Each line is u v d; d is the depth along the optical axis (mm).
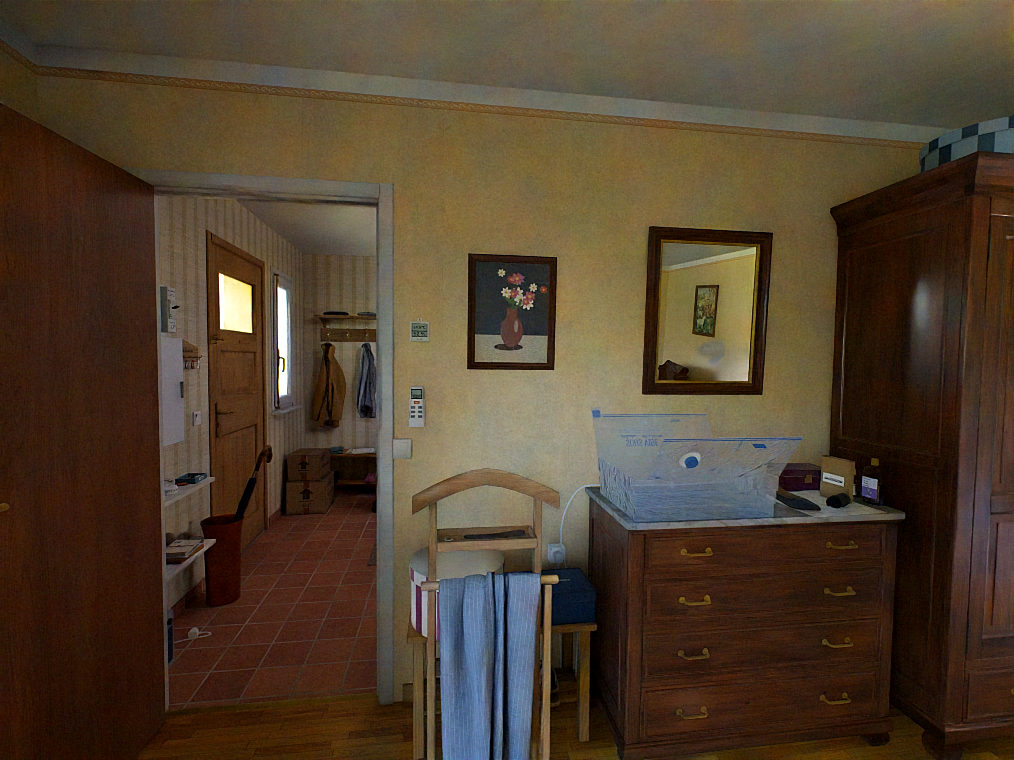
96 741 1516
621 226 2041
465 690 1356
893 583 1763
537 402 2025
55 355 1357
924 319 1778
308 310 5101
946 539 1697
